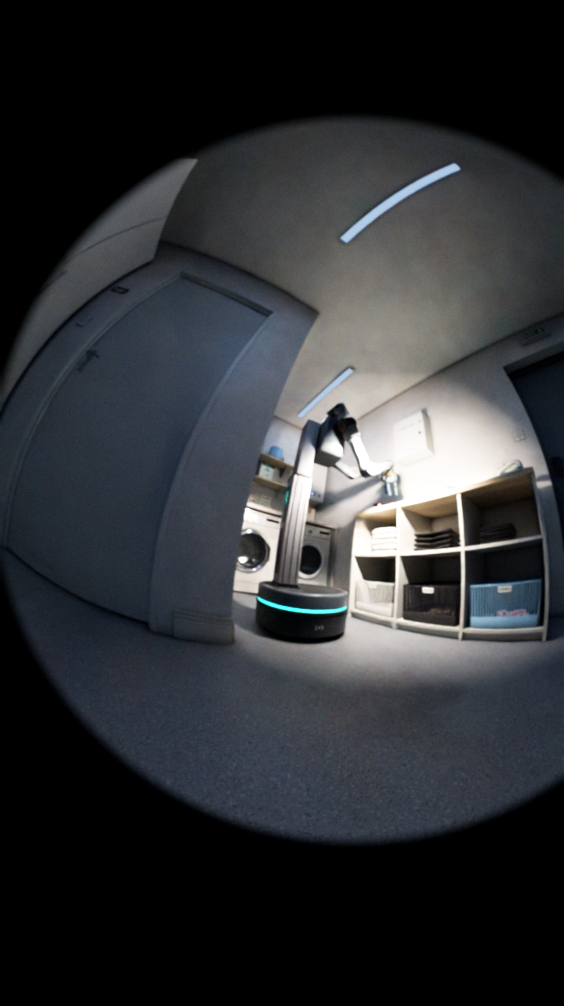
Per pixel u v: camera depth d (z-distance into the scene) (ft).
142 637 1.046
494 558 3.885
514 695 0.800
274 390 3.529
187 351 2.558
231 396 2.910
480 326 4.852
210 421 2.599
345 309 5.070
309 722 0.817
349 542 7.742
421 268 3.570
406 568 4.306
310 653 2.206
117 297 1.113
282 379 3.713
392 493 6.953
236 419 2.908
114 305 1.127
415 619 3.444
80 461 1.138
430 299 4.435
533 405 4.465
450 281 3.744
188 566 1.950
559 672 0.778
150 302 1.859
